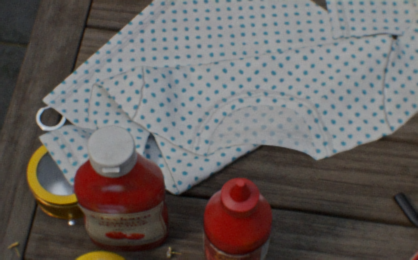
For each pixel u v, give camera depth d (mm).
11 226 950
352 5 1079
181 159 977
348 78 1017
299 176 976
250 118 1002
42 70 1040
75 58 1051
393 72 1030
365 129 1000
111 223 862
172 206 960
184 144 986
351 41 1039
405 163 983
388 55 1032
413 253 934
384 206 959
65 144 942
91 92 1022
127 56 1045
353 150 991
